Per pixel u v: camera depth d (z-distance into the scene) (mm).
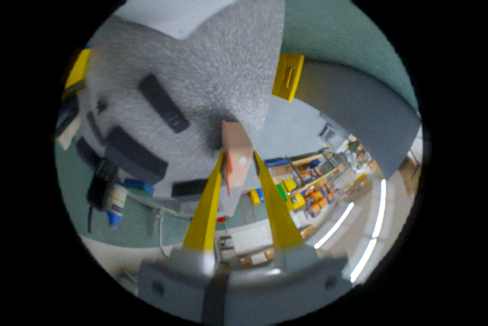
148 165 112
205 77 83
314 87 435
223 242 1902
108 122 59
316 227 2167
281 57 368
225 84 93
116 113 61
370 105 130
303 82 508
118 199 119
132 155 89
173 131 108
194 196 206
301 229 2246
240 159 95
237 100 110
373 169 1151
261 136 1427
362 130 203
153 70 57
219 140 149
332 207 2673
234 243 2011
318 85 401
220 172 78
